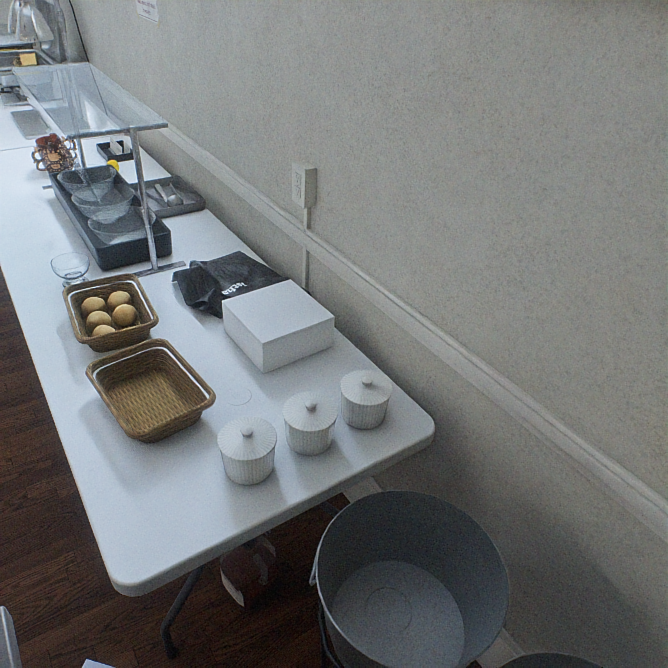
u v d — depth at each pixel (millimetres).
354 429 1253
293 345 1401
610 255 861
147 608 1627
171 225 2027
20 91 3203
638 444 921
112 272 1742
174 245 1905
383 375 1410
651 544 958
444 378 1314
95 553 1758
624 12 734
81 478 1105
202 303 1610
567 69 827
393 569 1165
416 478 1563
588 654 1179
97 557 1748
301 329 1387
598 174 837
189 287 1625
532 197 950
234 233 2163
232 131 1894
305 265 1711
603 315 903
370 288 1430
